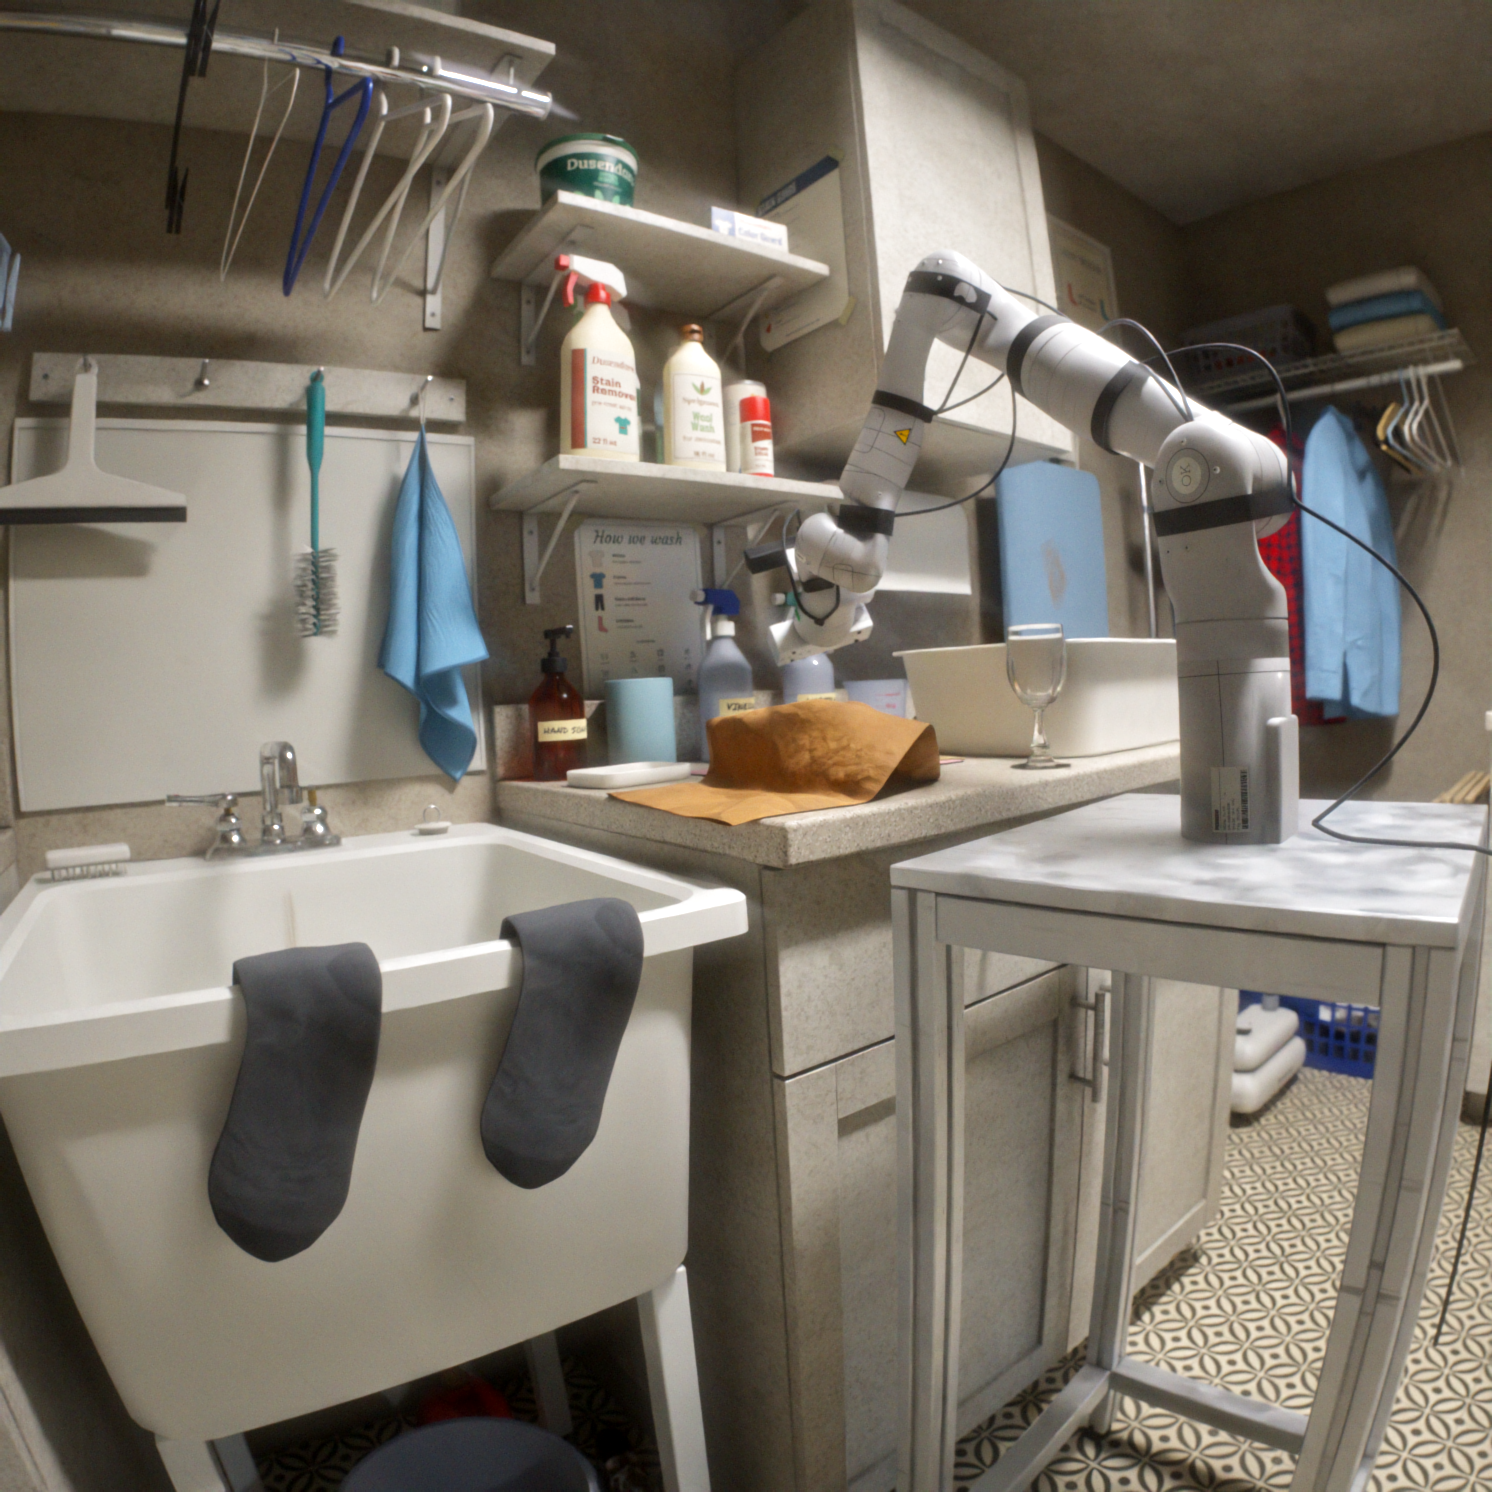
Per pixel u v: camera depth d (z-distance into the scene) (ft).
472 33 2.761
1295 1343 3.524
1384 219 6.506
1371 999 1.399
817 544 3.211
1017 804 2.874
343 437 3.466
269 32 2.293
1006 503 5.659
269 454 3.278
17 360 2.637
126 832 2.975
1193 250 8.094
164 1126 1.471
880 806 2.507
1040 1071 3.185
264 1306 1.583
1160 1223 3.908
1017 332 2.852
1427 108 5.484
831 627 3.644
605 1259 2.121
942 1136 2.145
